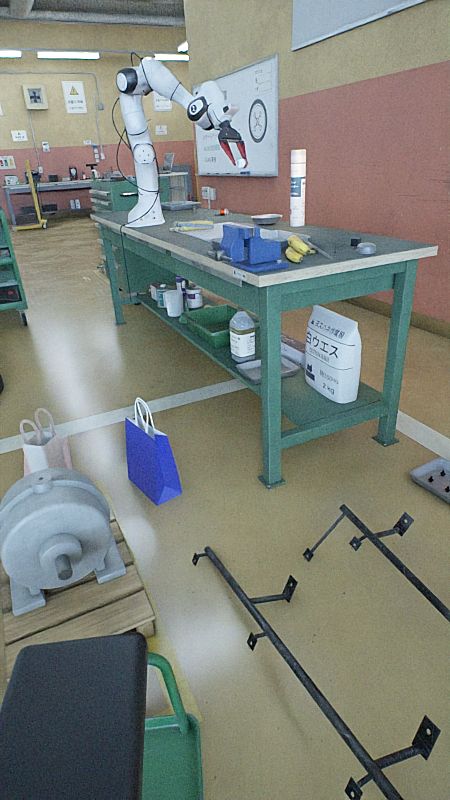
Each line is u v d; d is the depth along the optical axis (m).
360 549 1.454
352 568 1.390
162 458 1.670
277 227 2.173
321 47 3.347
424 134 2.766
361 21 2.955
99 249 6.806
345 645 1.177
